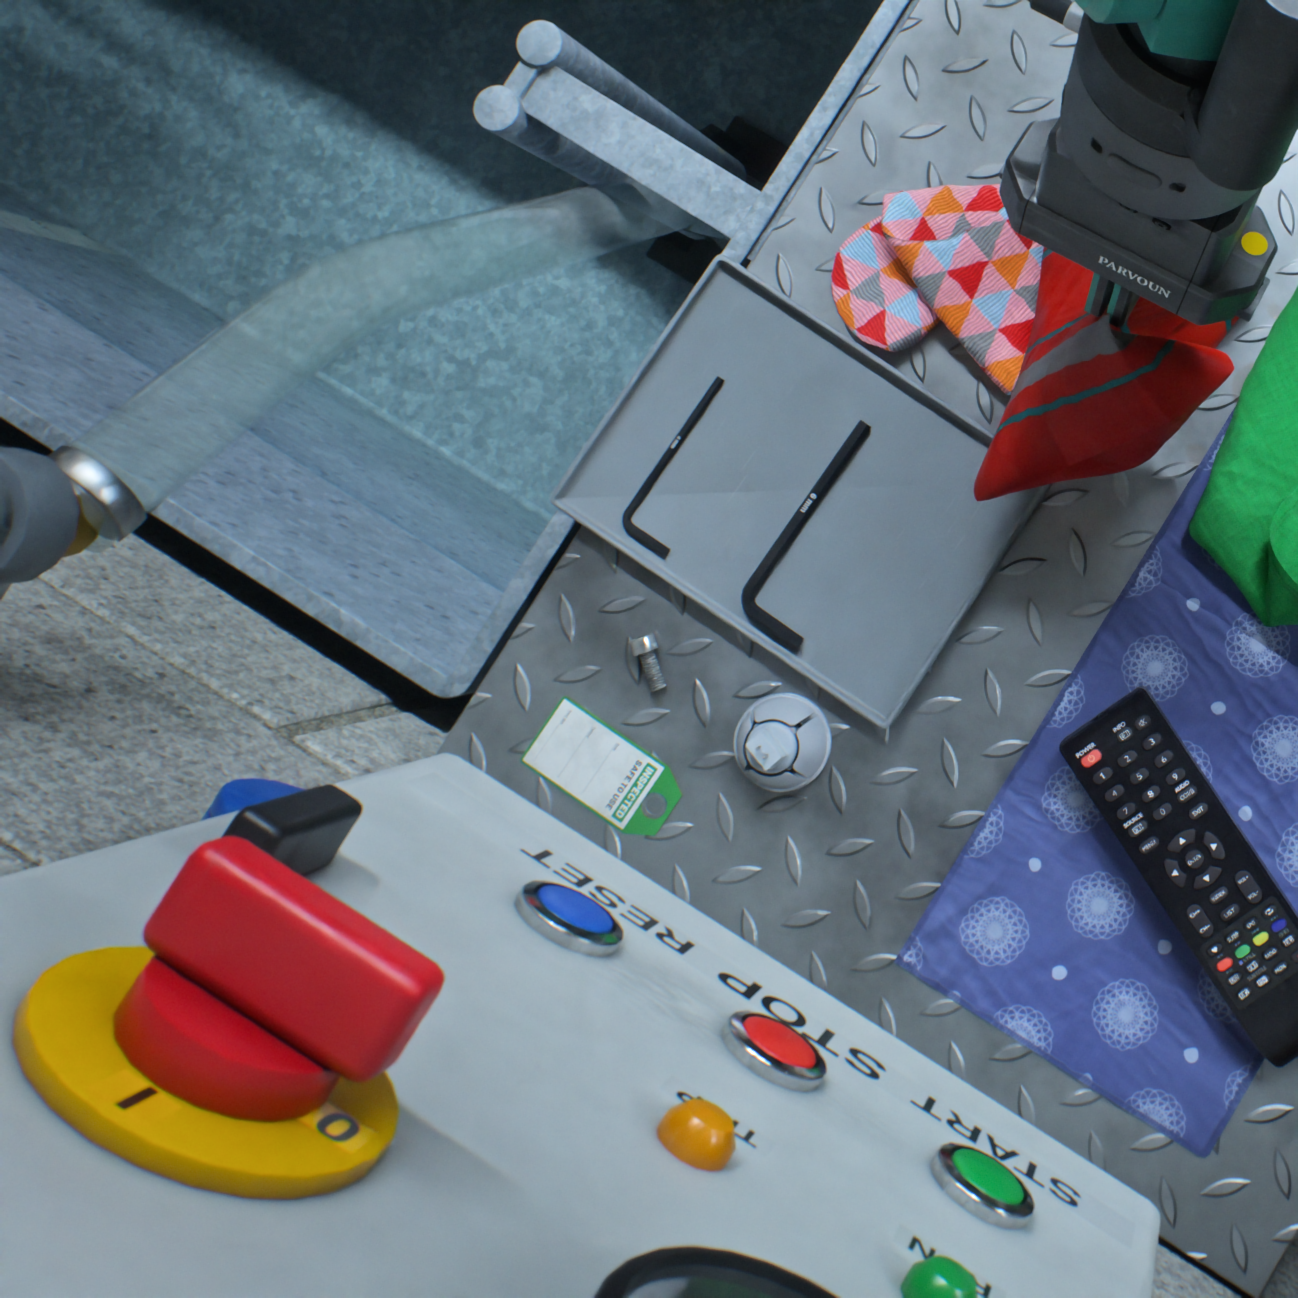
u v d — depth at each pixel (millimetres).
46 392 1025
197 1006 313
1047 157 714
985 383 926
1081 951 896
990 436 912
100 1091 293
